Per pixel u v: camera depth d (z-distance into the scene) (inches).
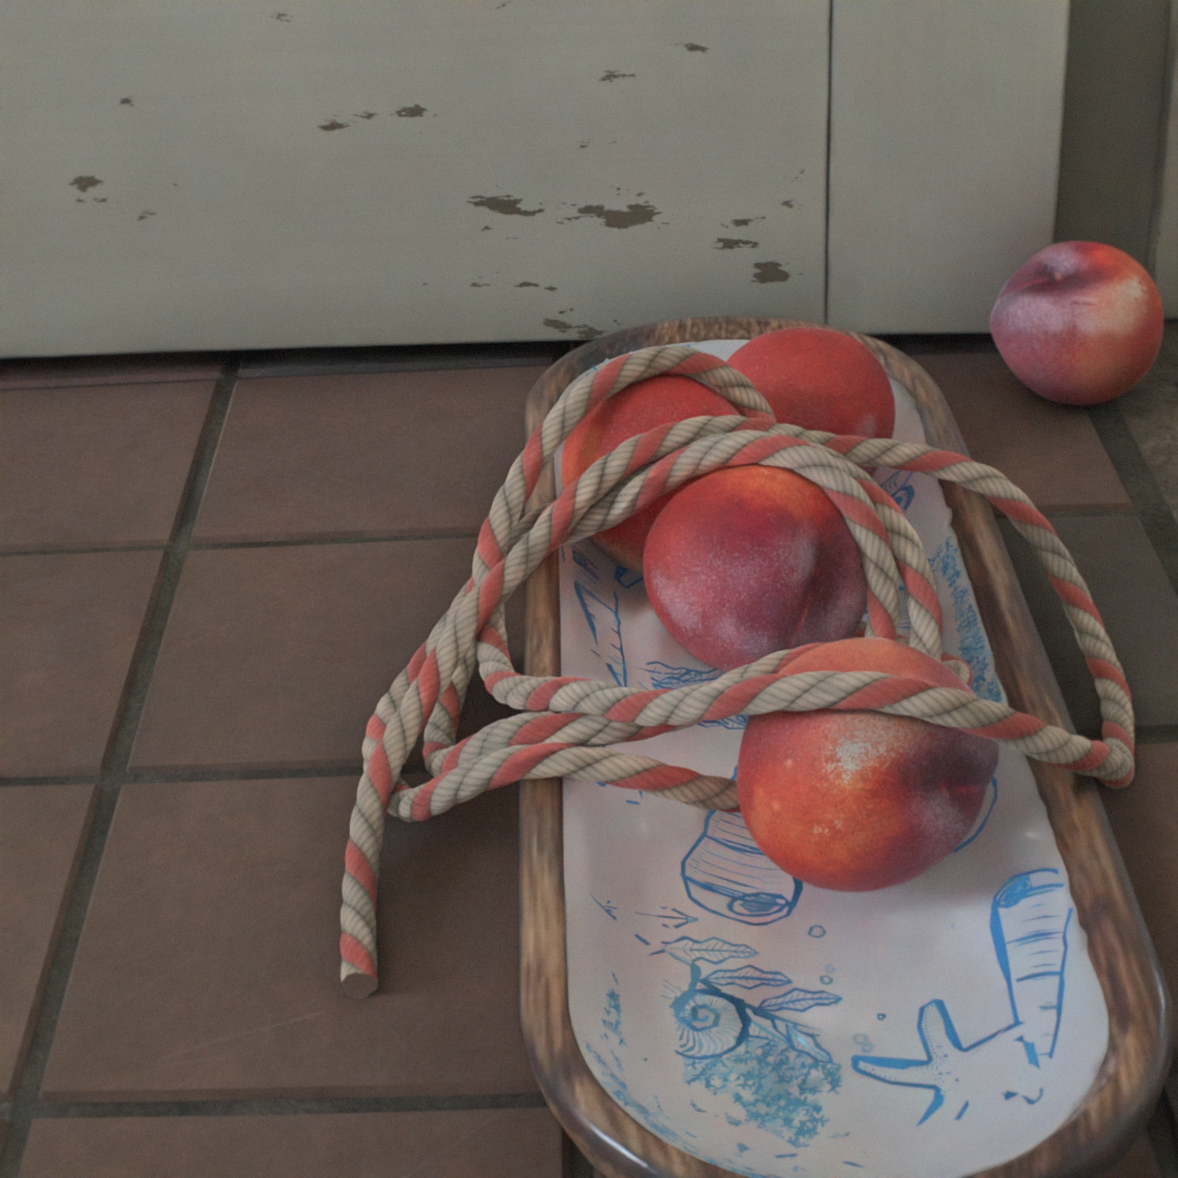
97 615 30.01
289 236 35.37
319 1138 21.07
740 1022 21.65
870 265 35.45
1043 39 33.22
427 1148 20.91
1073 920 21.70
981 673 25.92
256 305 36.07
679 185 34.76
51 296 36.02
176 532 32.23
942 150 34.30
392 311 36.09
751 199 34.87
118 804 26.15
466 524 31.96
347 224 35.23
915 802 21.86
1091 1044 20.14
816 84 33.76
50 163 34.69
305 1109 21.56
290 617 29.81
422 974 23.19
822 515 26.04
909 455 28.77
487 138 34.37
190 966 23.42
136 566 31.17
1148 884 24.04
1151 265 37.16
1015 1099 20.21
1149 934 23.27
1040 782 23.65
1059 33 33.16
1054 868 22.46
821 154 34.41
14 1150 21.10
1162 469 32.84
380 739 26.46
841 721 21.68
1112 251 33.67
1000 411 34.66
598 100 33.98
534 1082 21.69
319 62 33.70
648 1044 21.06
